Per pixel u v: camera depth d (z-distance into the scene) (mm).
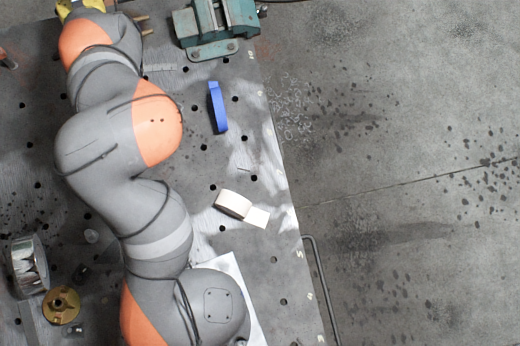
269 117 2415
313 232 3264
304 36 3407
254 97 2426
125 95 1693
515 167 3311
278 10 3427
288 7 3430
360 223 3270
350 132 3336
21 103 2430
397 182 3300
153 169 2387
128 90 1716
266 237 2353
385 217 3275
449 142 3329
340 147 3325
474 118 3346
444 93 3365
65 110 2418
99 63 1811
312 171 3307
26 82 2433
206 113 2417
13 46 2452
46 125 2410
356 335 3194
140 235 1741
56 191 2376
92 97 1784
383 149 3323
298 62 3388
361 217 3274
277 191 2376
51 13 3423
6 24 3414
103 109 1662
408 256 3248
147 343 1865
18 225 2358
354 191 3293
